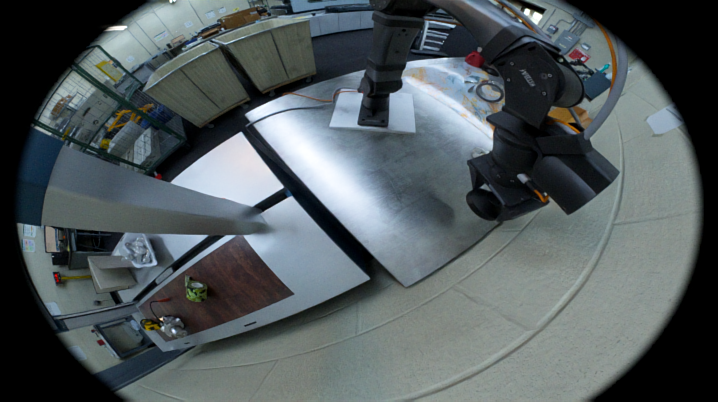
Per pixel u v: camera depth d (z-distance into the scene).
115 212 0.081
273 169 0.486
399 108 0.447
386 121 0.425
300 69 1.188
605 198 0.144
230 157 0.435
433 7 0.076
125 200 0.089
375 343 0.218
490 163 0.183
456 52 0.808
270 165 0.493
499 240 0.339
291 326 0.465
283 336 0.394
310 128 0.449
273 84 1.226
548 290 0.126
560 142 0.081
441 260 0.383
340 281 0.376
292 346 0.306
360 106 0.437
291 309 0.361
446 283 0.312
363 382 0.124
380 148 0.435
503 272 0.228
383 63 0.234
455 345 0.137
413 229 0.397
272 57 0.896
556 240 0.192
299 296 0.368
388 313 0.311
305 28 0.680
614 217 0.107
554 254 0.171
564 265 0.138
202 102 0.976
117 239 1.145
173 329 0.270
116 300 0.887
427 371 0.111
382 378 0.123
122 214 0.090
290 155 0.433
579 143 0.065
